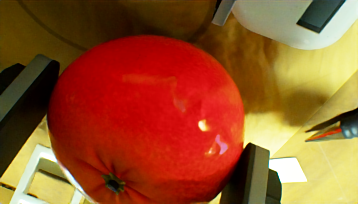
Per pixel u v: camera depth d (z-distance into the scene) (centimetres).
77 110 10.4
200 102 10.1
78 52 14.9
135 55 10.5
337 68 12.6
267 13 9.4
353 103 13.8
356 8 8.6
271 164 18.5
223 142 10.5
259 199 10.6
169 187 10.4
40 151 22.4
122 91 10.0
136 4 12.3
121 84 10.1
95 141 10.2
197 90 10.2
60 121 10.8
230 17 11.9
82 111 10.3
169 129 9.8
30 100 10.8
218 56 13.4
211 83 10.5
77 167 10.8
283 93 14.2
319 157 17.2
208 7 11.8
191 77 10.3
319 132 15.0
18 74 11.4
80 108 10.3
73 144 10.5
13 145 10.9
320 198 20.5
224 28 12.3
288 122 15.5
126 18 12.9
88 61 10.9
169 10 12.2
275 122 15.7
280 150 17.5
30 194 31.0
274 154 17.8
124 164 10.1
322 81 13.2
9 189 30.5
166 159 9.9
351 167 17.4
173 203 10.8
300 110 14.8
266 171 11.4
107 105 10.0
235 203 10.9
